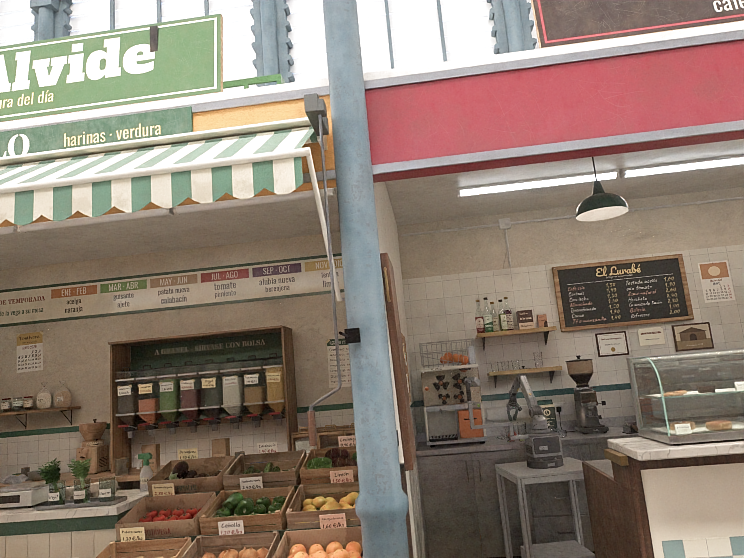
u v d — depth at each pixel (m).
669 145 2.587
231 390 4.865
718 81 2.524
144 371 5.252
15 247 4.889
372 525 2.213
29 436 5.283
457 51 5.779
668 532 2.348
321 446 4.657
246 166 2.194
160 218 4.452
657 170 4.207
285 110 2.721
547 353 4.915
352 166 2.468
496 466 4.091
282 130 2.598
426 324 5.065
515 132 2.583
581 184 4.523
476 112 2.618
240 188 2.182
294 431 4.887
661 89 2.545
